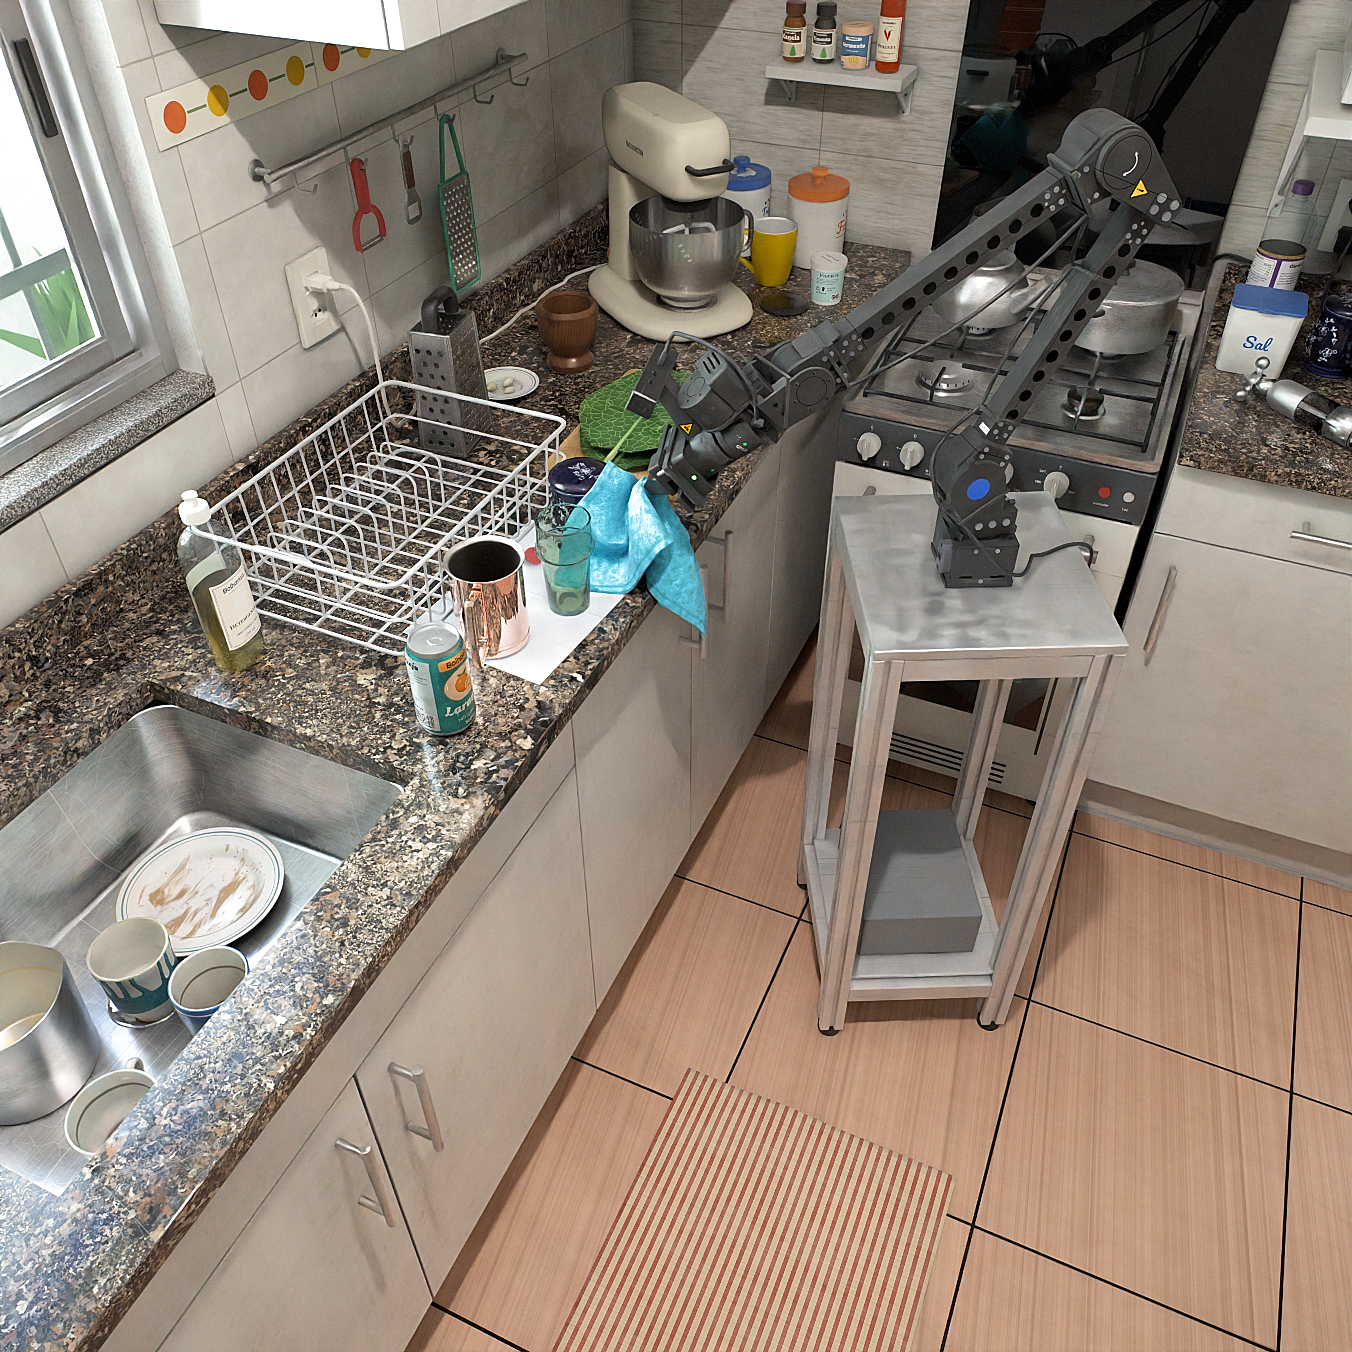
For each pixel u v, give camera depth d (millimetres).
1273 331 1868
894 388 2010
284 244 1584
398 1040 1245
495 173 2004
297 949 1080
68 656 1402
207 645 1416
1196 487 1818
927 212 2288
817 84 2229
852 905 1778
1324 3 1836
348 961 1070
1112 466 1836
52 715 1323
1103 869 2286
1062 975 2102
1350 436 1722
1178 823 2318
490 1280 1712
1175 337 2118
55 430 1383
